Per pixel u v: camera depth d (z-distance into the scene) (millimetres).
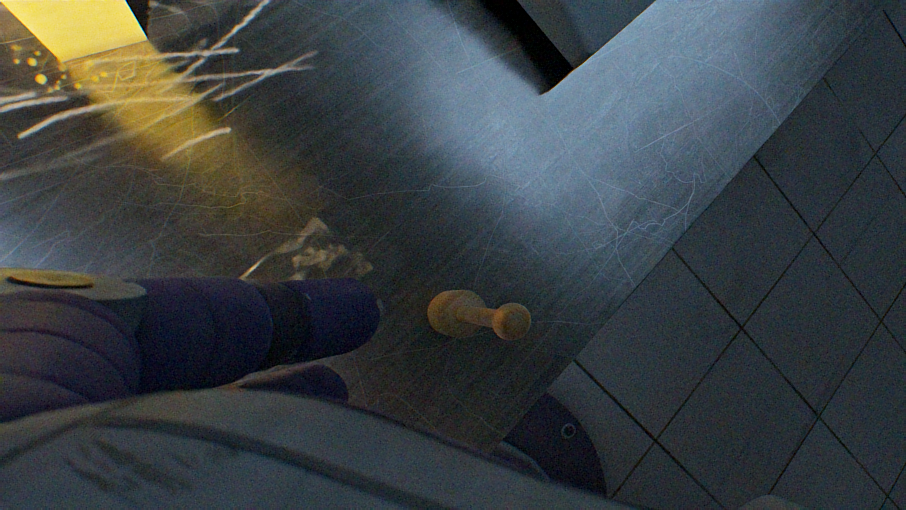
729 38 405
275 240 278
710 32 398
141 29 252
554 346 336
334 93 293
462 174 318
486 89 327
